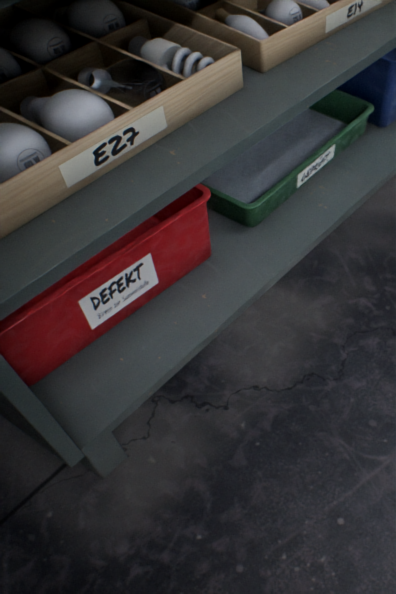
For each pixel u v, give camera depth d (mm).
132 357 727
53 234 508
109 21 653
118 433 803
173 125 604
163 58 634
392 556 729
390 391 876
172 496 755
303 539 734
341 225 1088
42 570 690
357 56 731
